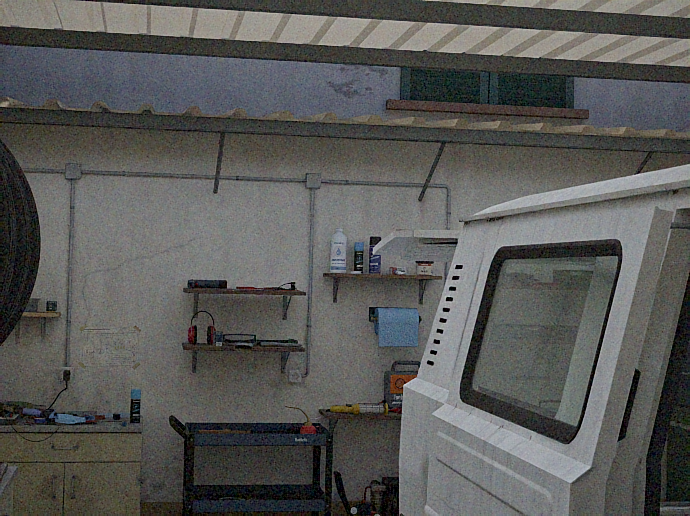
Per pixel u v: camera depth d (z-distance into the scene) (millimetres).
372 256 6305
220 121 5358
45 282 6122
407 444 3952
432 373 3862
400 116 6454
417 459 3800
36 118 5220
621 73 5950
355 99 6413
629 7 4778
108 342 6171
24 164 6111
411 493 3870
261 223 6317
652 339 2356
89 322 6157
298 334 6343
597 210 2795
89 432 5736
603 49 5754
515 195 6560
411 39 5530
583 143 5653
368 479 6399
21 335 6098
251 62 6319
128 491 5756
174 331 6231
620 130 5665
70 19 5279
